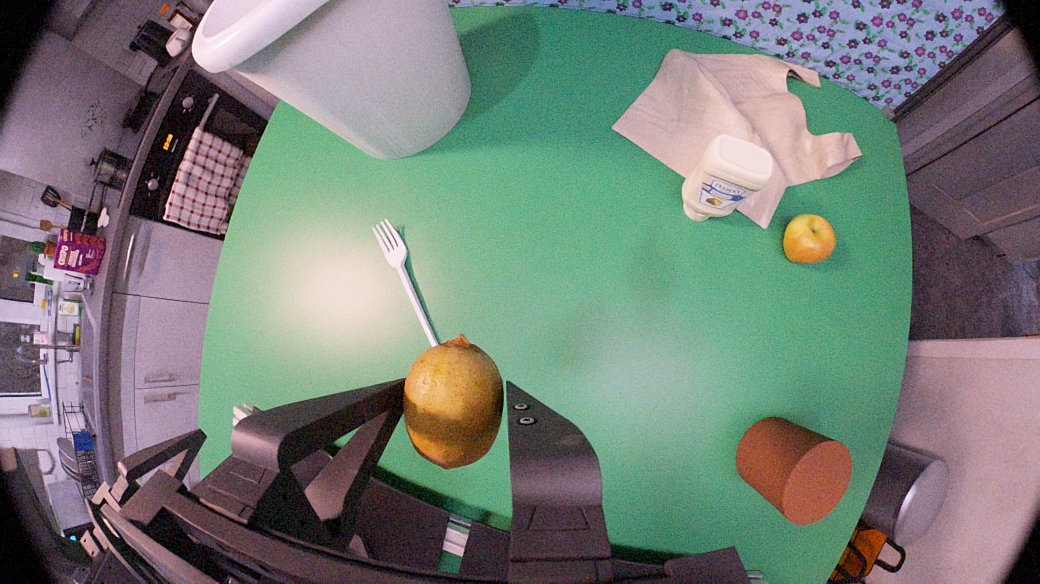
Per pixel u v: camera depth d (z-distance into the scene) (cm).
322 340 46.1
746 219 38.9
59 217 47.6
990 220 62.3
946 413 50.5
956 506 31.9
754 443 32.4
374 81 29.7
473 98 47.0
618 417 38.7
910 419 67.1
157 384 83.9
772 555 32.1
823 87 38.5
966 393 43.7
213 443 48.6
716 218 39.5
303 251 48.6
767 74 39.5
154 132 63.1
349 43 23.4
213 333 51.0
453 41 35.6
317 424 7.9
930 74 21.5
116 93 58.3
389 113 35.8
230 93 91.4
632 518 36.6
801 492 23.1
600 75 44.4
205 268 105.2
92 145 55.9
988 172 46.7
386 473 42.2
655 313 39.5
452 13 50.7
